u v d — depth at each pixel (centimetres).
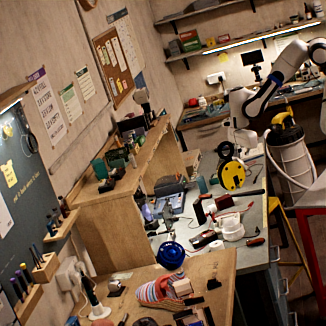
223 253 226.2
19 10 241.7
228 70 522.7
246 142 288.8
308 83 479.5
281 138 428.0
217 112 480.4
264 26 505.8
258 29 507.4
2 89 211.4
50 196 224.7
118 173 247.8
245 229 268.1
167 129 316.8
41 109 240.6
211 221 287.4
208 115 474.5
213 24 511.2
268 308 241.0
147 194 348.1
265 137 416.8
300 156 433.7
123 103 357.7
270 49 511.7
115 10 394.0
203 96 533.3
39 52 252.6
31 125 228.2
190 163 359.2
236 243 258.0
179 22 514.5
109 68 344.8
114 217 236.2
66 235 229.5
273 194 394.3
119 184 242.0
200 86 530.7
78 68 296.1
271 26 505.0
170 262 222.9
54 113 252.7
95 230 239.2
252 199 297.1
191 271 220.6
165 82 490.5
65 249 229.6
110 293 221.8
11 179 198.2
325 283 348.1
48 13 273.5
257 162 344.5
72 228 241.3
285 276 371.2
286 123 442.6
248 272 236.2
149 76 440.8
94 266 244.7
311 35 502.7
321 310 301.8
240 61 518.7
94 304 207.1
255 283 241.3
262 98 273.2
